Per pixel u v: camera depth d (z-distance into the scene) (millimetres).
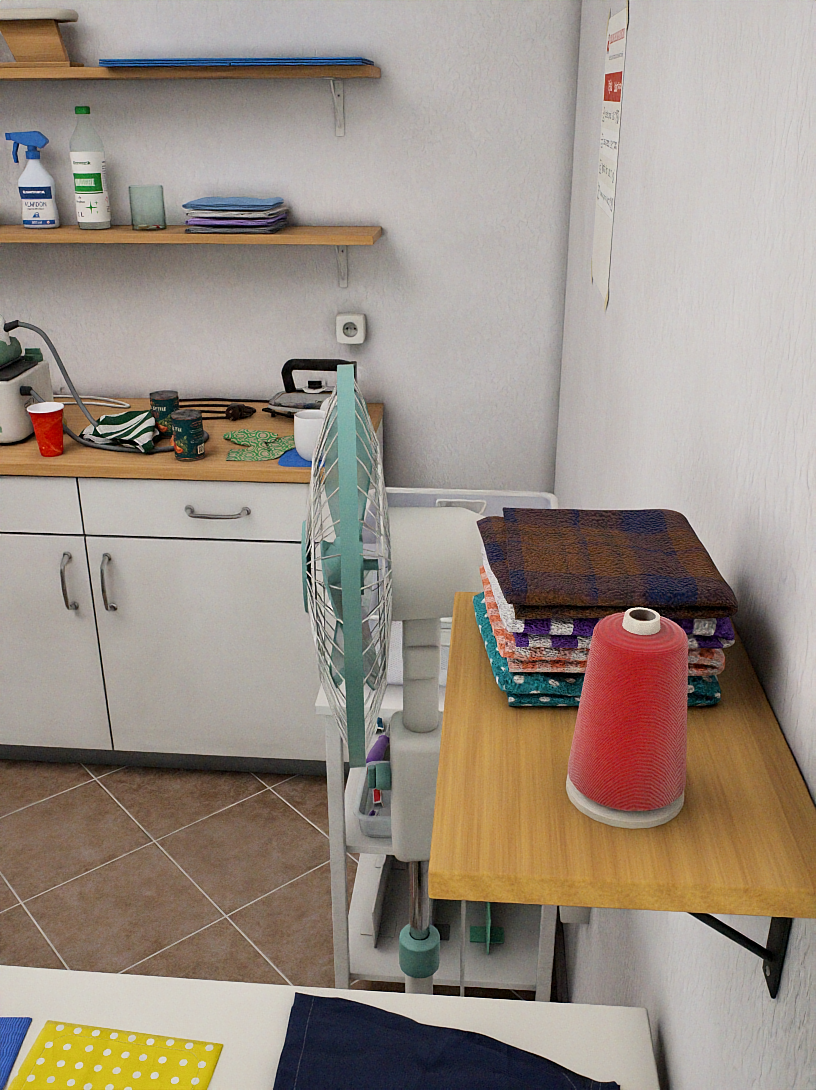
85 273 2661
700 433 870
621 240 1457
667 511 714
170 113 2491
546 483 2785
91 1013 953
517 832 516
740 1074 668
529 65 2386
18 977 992
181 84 2463
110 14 2414
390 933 1950
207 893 2238
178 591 2380
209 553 2335
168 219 2591
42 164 2562
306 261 2605
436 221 2541
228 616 2396
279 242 2395
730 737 594
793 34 623
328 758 1652
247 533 2308
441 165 2488
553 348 2641
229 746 2539
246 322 2678
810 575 562
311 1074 884
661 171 1117
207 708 2501
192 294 2661
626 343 1370
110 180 2564
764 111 688
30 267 2667
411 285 2607
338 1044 916
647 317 1189
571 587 602
